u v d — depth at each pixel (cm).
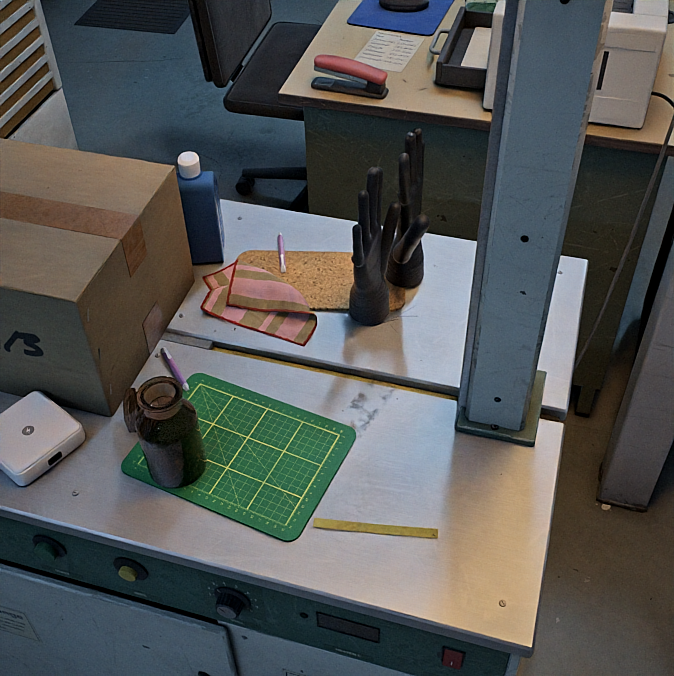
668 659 164.0
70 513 100.5
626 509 187.4
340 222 137.2
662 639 166.8
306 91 165.9
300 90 166.2
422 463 104.0
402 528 97.6
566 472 194.6
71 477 104.0
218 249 128.7
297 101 165.8
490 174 84.2
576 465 195.8
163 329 120.4
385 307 119.7
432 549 95.8
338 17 187.4
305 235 135.2
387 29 182.3
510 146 79.4
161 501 101.3
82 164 115.1
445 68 161.6
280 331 120.2
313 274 127.9
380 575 93.8
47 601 116.5
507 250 87.5
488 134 162.0
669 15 183.1
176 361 117.0
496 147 82.0
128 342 110.8
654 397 163.4
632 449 174.7
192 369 115.9
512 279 89.9
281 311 121.4
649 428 169.3
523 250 87.0
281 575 94.1
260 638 107.7
